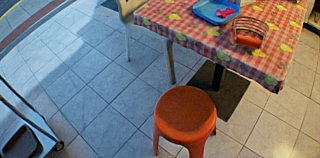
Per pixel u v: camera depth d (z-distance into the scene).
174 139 0.782
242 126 1.219
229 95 1.371
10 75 1.816
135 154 1.189
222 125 1.244
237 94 1.367
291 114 1.211
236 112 1.289
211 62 1.584
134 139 1.255
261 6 0.803
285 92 1.328
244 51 0.640
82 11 2.395
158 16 0.819
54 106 1.490
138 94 1.478
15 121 1.427
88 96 1.517
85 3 2.530
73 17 2.334
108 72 1.655
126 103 1.439
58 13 2.484
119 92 1.509
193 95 0.904
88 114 1.412
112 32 2.006
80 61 1.787
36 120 1.246
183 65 1.611
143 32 1.280
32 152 1.055
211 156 1.127
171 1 0.887
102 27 2.090
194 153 0.862
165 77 1.551
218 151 1.140
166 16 0.813
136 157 1.176
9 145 1.111
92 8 2.403
